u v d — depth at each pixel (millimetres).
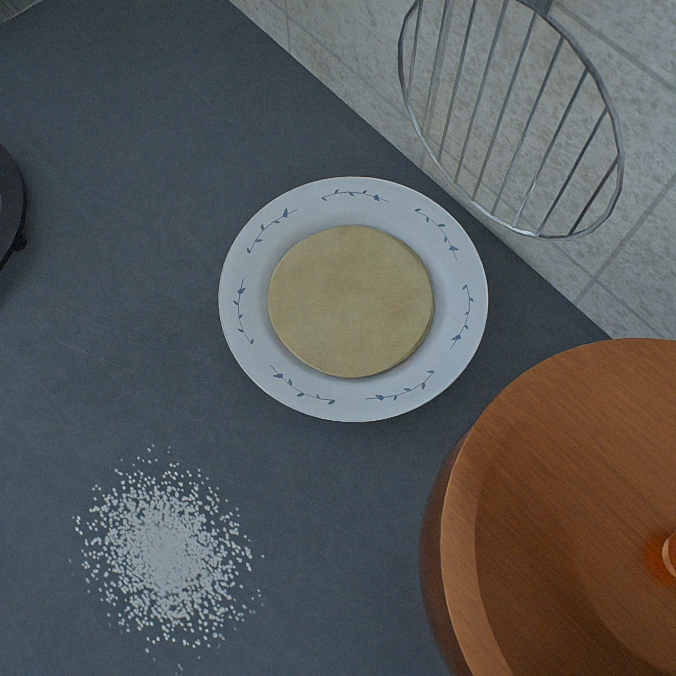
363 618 391
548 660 264
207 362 447
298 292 450
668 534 278
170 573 399
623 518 281
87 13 558
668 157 318
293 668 381
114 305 462
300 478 420
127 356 449
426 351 438
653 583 272
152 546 405
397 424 432
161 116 520
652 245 365
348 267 457
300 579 398
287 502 415
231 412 435
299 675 380
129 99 526
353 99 512
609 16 293
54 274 471
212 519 411
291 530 408
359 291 450
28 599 394
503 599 273
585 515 282
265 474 421
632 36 290
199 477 420
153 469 422
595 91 326
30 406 436
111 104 524
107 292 466
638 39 289
